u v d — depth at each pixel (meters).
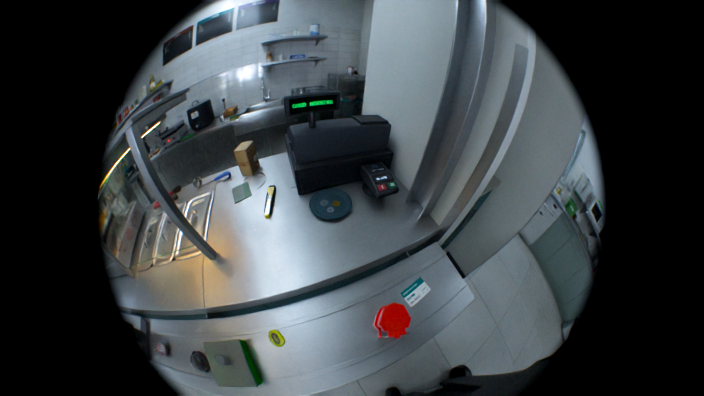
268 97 1.552
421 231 0.495
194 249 0.363
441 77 0.313
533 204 0.549
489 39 0.113
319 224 0.487
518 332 0.714
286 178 0.618
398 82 0.467
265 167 0.663
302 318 0.347
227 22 0.535
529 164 0.526
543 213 1.149
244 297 0.314
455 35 0.166
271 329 0.312
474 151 0.323
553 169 0.368
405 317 0.311
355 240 0.460
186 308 0.235
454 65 0.234
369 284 0.430
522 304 0.930
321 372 0.253
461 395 0.304
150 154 0.817
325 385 0.229
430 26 0.228
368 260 0.422
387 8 0.284
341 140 0.509
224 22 0.509
